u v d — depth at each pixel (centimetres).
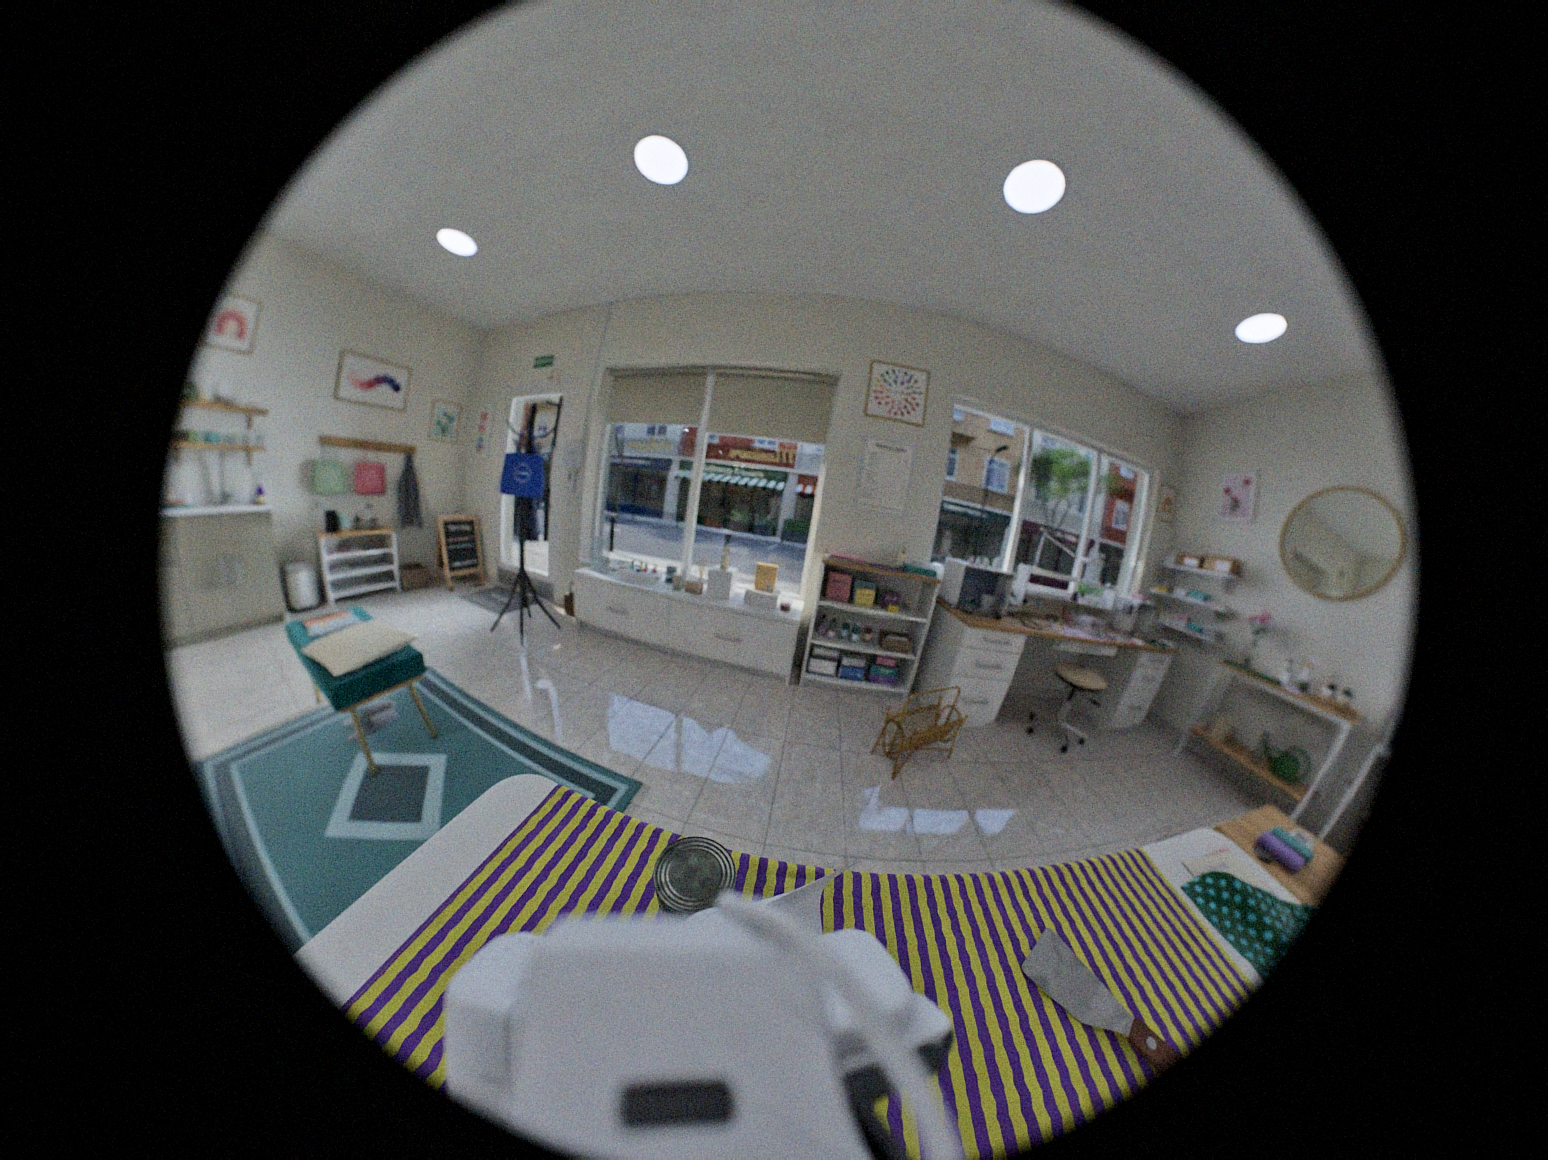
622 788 95.4
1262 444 86.6
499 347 219.8
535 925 14.1
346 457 120.7
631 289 186.0
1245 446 100.3
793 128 65.0
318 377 80.5
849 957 8.6
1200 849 18.0
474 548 243.8
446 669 119.7
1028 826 90.9
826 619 221.9
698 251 147.8
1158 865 19.0
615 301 200.7
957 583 178.2
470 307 168.1
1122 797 94.9
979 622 151.5
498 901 14.5
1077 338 144.7
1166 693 155.2
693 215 117.0
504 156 54.5
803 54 34.2
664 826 84.9
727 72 40.9
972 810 103.6
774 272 166.8
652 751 119.8
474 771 75.3
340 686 43.6
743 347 198.9
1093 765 123.0
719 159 81.3
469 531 237.1
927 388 187.7
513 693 125.4
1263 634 83.6
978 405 192.3
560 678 151.3
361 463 132.7
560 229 112.5
